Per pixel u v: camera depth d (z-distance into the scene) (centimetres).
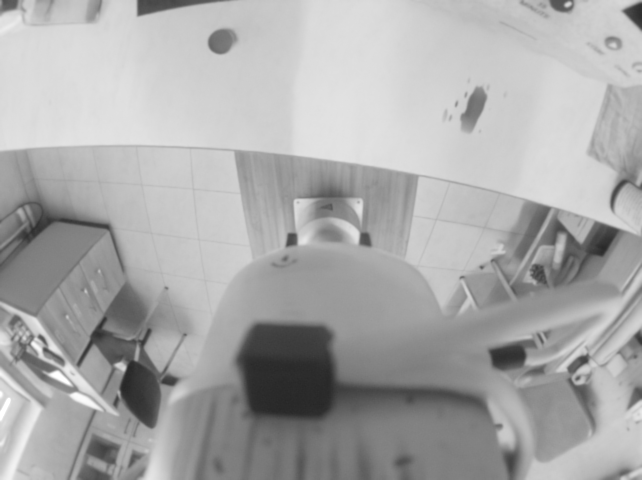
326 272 7.3
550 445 97.2
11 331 76.5
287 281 7.3
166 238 147.1
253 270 8.3
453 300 168.2
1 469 70.5
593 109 22.5
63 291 101.4
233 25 21.4
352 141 28.0
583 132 24.4
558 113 23.8
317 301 6.5
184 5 19.5
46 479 102.3
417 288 7.6
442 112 25.6
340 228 48.5
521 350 7.2
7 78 20.5
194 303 176.7
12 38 17.4
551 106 23.5
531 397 121.5
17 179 110.2
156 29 21.0
